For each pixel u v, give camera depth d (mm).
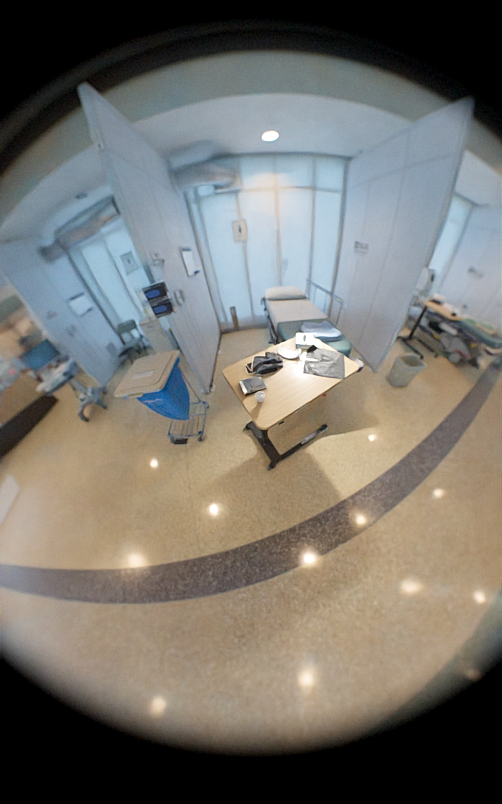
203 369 1950
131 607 568
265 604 639
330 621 505
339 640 406
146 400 1104
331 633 449
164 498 1202
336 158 1058
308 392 772
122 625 457
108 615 485
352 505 1018
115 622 461
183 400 1355
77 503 1108
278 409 725
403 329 2726
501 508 553
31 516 904
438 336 2057
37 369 1293
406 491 977
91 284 1994
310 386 798
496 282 1174
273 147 962
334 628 468
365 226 1376
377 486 1070
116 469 1402
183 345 1455
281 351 985
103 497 1182
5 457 1467
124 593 632
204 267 2208
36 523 866
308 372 867
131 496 1207
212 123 556
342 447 1365
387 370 1963
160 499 1195
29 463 1414
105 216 1118
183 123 495
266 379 869
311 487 1175
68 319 1748
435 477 970
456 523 670
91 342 2232
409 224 859
